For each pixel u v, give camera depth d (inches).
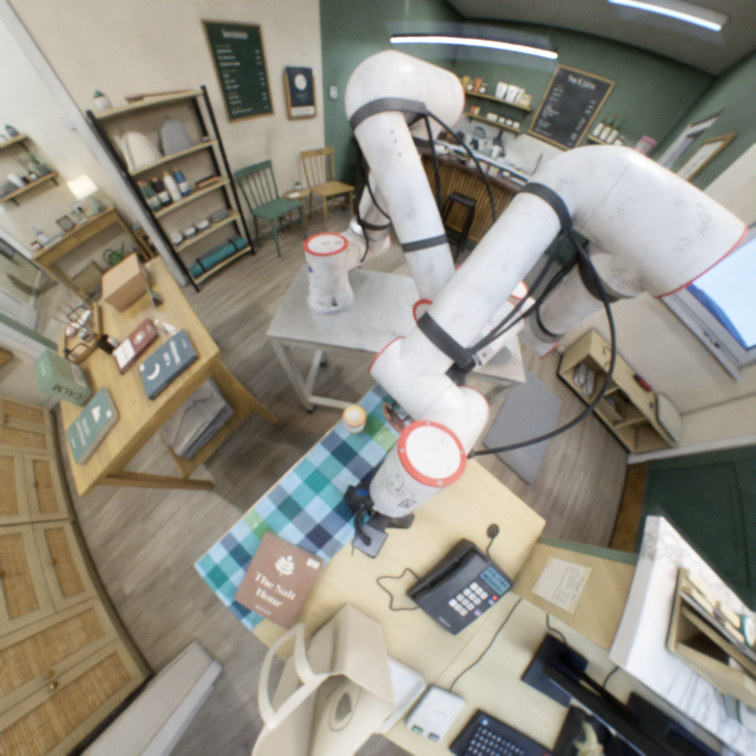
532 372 63.25
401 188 9.88
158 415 19.88
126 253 71.37
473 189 66.97
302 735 6.27
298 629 11.22
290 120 50.71
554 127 59.75
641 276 6.13
